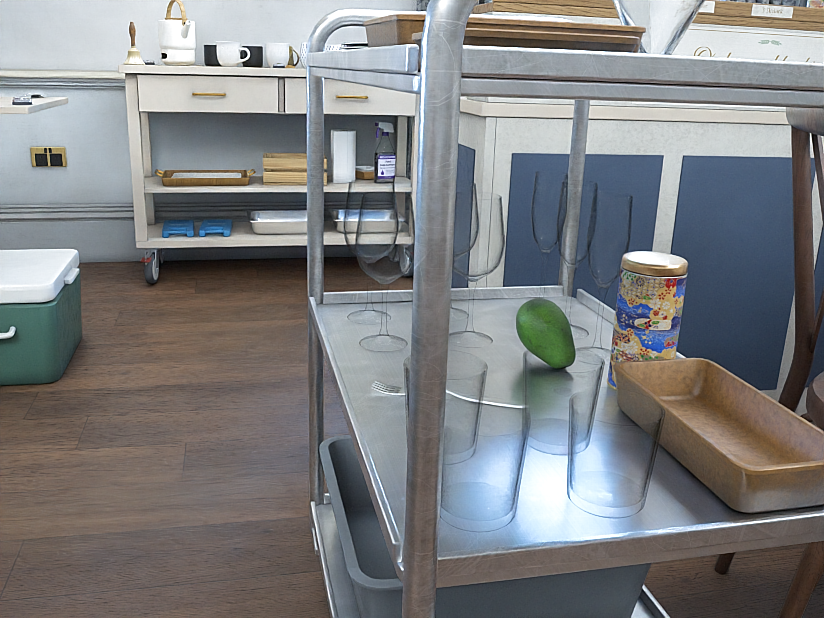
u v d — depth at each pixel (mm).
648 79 498
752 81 513
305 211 3641
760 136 1724
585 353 1052
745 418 823
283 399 2207
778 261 1828
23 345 2198
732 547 637
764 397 799
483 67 473
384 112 3252
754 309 1854
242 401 2185
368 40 838
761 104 525
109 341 2608
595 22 1565
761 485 659
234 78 3087
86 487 1719
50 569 1437
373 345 1056
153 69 2999
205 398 2196
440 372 507
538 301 1001
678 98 510
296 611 1354
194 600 1371
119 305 2989
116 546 1514
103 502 1663
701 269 1790
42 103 2141
